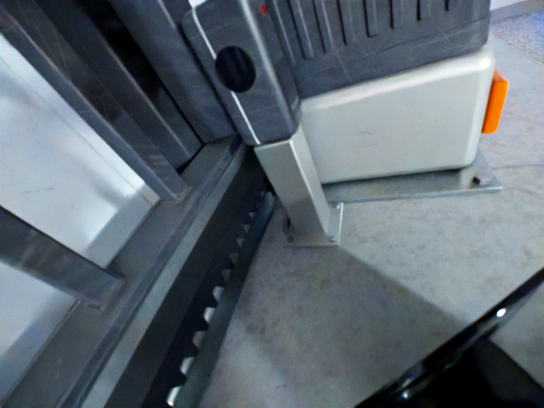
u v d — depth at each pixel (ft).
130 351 0.340
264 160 0.494
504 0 5.238
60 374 0.293
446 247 0.499
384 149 0.604
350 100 0.536
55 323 0.827
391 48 0.447
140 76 0.570
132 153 0.423
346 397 0.389
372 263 0.542
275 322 0.533
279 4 0.442
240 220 0.513
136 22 0.488
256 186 0.587
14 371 0.712
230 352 0.523
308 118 0.595
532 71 0.806
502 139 0.644
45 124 0.840
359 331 0.453
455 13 0.382
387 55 0.458
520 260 0.425
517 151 0.596
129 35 0.547
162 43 0.511
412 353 0.396
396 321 0.440
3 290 0.710
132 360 0.335
